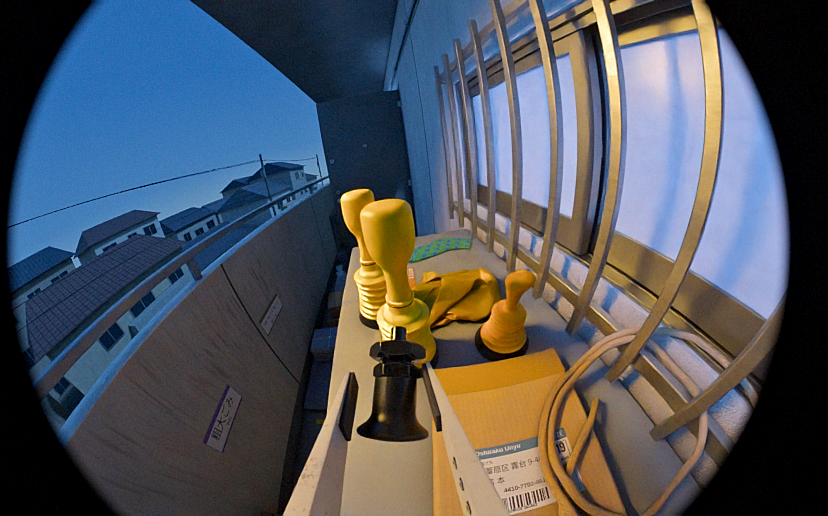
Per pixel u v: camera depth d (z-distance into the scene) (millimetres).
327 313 1918
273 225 1242
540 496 80
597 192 250
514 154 331
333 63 1649
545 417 151
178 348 388
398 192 2010
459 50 390
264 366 821
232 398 533
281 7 639
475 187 556
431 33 596
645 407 110
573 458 96
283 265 1304
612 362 192
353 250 733
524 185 447
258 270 996
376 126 1729
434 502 105
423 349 90
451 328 358
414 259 603
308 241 1865
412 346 83
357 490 130
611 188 155
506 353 269
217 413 428
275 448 613
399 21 944
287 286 1305
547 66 179
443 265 562
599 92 178
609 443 100
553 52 164
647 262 176
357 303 462
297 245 1598
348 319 416
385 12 935
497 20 214
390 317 258
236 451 409
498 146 514
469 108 463
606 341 170
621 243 225
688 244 72
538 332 301
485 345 292
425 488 129
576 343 253
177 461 186
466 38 405
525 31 220
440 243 677
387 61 1830
